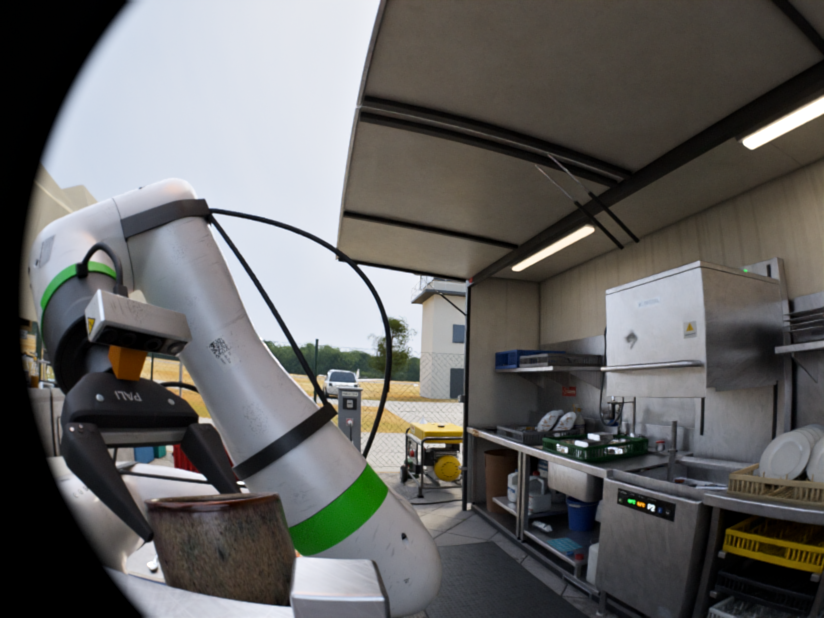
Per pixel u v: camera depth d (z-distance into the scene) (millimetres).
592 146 1764
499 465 3626
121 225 270
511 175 2115
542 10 1032
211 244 351
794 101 1071
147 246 298
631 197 2368
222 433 316
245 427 311
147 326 208
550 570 2420
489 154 1928
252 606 83
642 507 1642
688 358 1546
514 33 1146
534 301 4528
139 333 200
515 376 4309
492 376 4221
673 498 1486
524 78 1369
